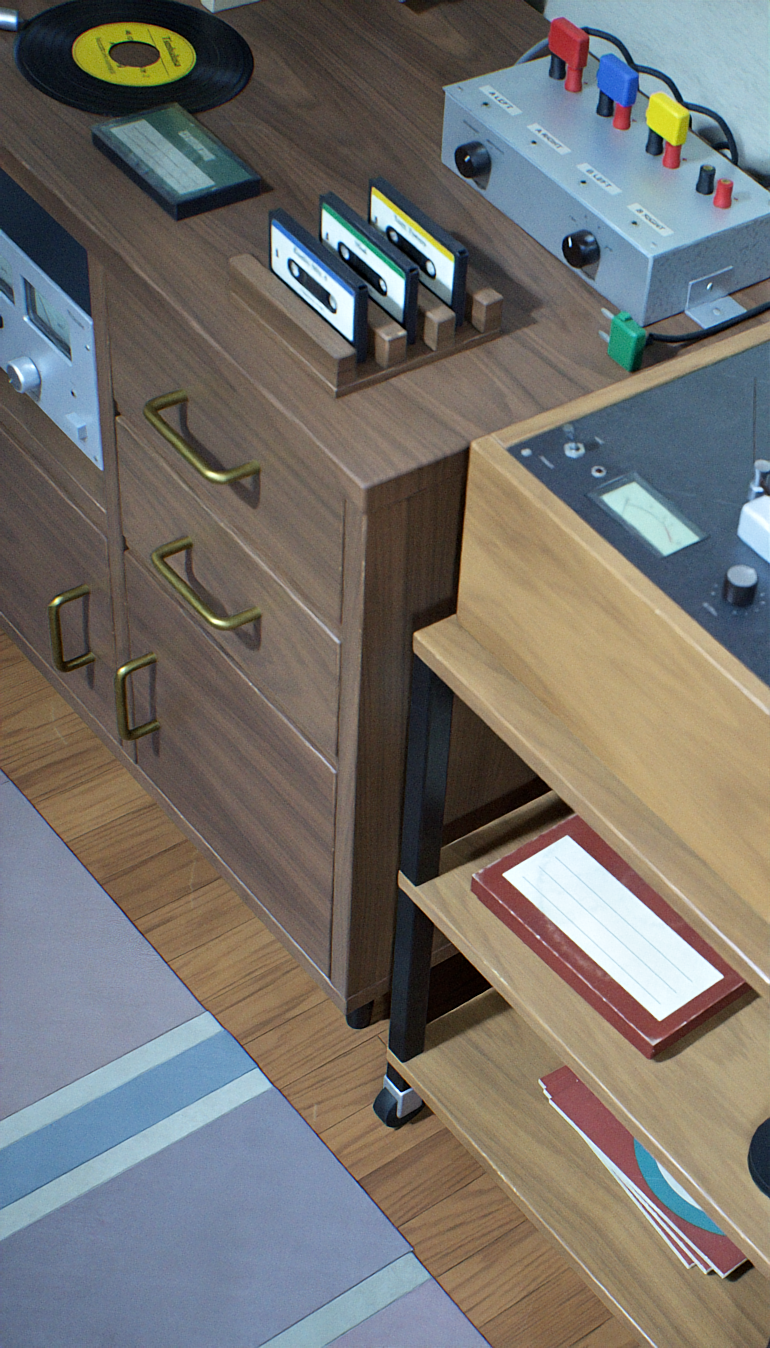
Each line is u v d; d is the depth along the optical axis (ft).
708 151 5.331
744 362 4.893
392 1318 5.904
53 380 5.863
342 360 4.749
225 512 5.288
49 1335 5.716
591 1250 5.780
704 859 4.572
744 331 5.220
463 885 5.543
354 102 5.592
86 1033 6.337
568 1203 5.862
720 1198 5.061
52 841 6.771
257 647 5.452
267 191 5.280
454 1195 6.200
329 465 4.711
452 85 5.341
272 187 5.294
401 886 5.569
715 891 4.584
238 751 5.824
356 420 4.779
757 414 4.778
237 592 5.401
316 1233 6.034
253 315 4.925
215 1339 5.783
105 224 5.093
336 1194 6.124
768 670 4.260
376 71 5.703
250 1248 5.972
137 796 6.963
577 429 4.646
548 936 5.370
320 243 4.784
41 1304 5.769
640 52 6.103
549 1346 5.942
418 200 5.355
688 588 4.377
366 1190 6.166
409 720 5.358
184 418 5.204
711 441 4.692
